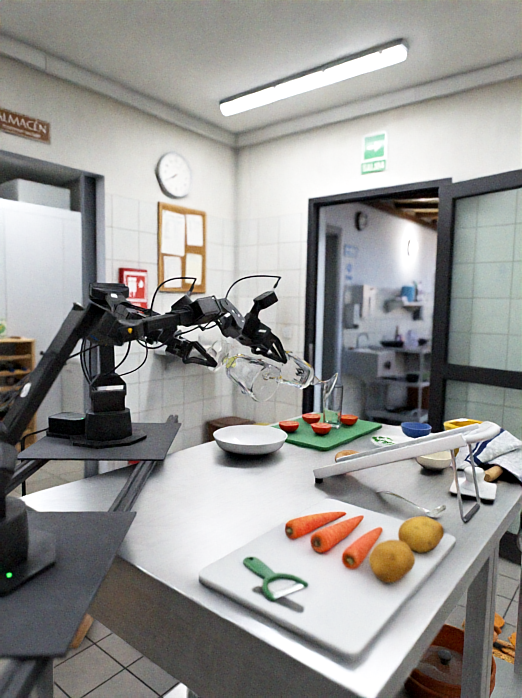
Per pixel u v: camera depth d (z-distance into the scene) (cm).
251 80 284.7
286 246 357.8
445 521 99.0
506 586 234.7
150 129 318.0
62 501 105.1
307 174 342.9
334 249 487.2
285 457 138.8
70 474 375.4
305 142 342.4
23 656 54.4
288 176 353.2
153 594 77.1
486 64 260.8
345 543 86.2
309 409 356.8
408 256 627.8
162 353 326.8
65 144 273.8
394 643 62.6
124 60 264.2
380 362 489.4
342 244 494.4
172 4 214.0
